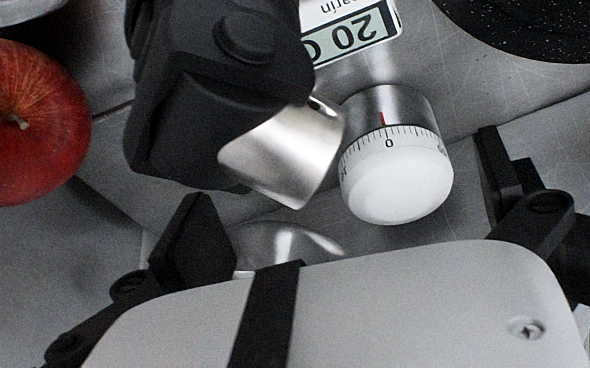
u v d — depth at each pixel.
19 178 0.242
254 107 0.113
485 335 0.092
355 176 0.302
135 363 0.112
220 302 0.123
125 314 0.133
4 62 0.238
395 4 0.288
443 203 0.350
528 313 0.095
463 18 0.286
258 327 0.106
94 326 0.155
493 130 0.167
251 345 0.101
